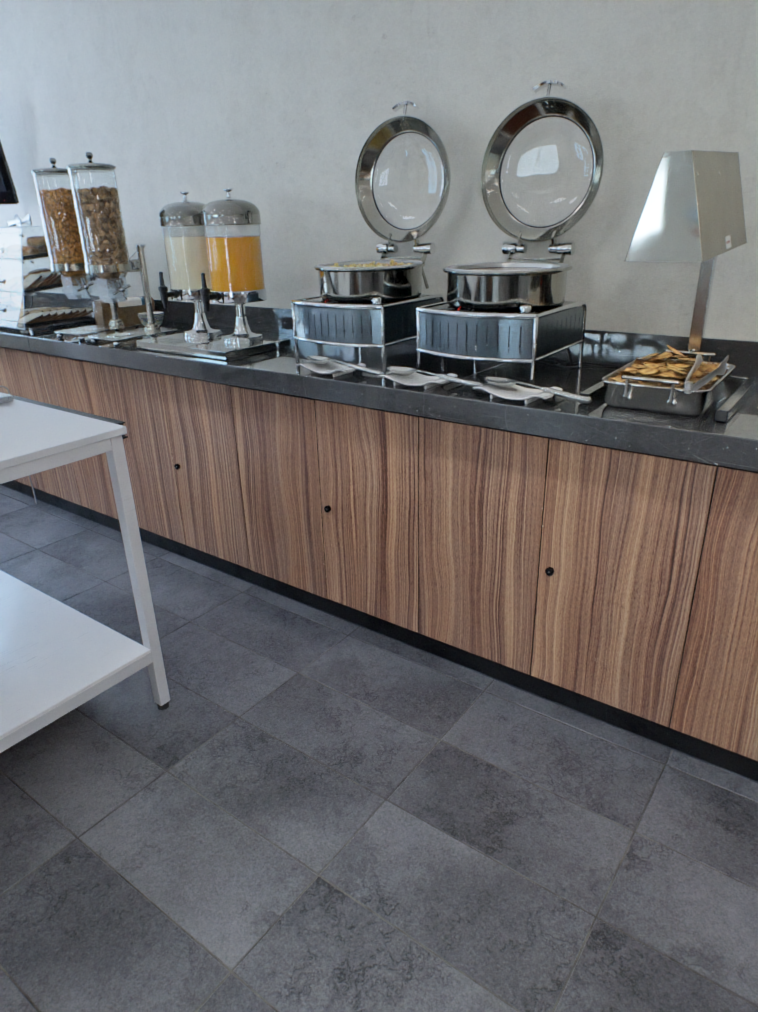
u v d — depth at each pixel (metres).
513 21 1.926
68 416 1.838
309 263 2.651
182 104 2.766
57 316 3.134
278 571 2.569
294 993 1.297
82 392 2.974
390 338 2.042
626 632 1.773
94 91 3.050
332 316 2.048
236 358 2.318
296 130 2.481
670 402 1.499
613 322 2.040
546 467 1.754
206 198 2.862
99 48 2.941
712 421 1.481
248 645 2.375
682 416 1.523
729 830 1.616
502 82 1.999
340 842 1.611
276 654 2.321
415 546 2.112
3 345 3.070
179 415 2.611
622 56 1.797
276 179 2.610
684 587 1.638
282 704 2.079
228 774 1.819
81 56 3.024
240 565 2.703
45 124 3.338
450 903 1.460
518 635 1.989
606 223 1.959
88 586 2.794
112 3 2.809
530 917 1.427
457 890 1.488
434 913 1.440
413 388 1.840
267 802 1.728
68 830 1.663
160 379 2.606
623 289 1.991
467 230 2.218
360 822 1.663
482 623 2.055
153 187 3.031
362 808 1.703
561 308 1.814
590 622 1.828
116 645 1.992
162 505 2.896
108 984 1.321
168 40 2.697
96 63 2.983
